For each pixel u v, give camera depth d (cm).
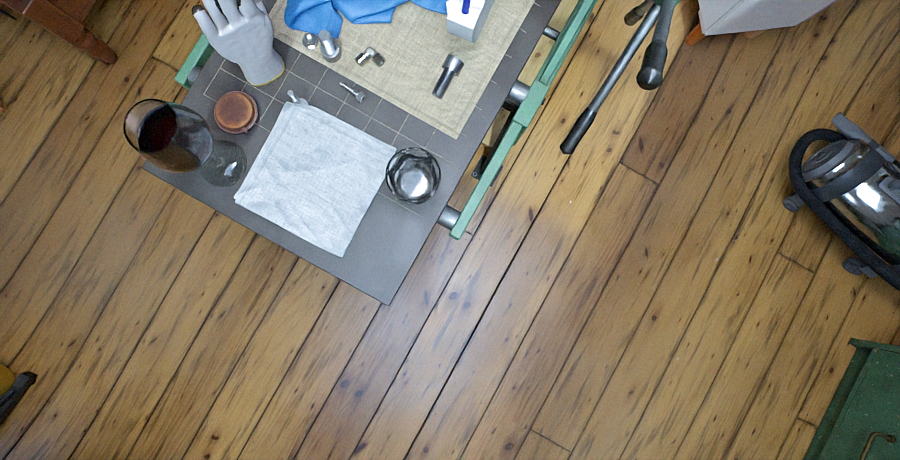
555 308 168.4
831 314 170.7
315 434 163.5
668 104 174.3
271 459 162.6
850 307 171.3
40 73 169.2
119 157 168.0
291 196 82.1
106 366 163.2
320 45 84.3
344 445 163.5
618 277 169.6
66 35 146.5
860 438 150.9
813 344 169.8
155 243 166.4
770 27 159.5
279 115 82.5
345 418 164.1
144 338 164.1
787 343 169.6
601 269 169.7
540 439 165.3
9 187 166.3
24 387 158.7
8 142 167.3
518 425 165.4
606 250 170.2
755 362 168.9
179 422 162.6
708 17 156.5
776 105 175.4
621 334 168.3
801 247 172.1
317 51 84.2
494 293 169.3
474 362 166.5
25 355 162.7
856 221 152.9
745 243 171.7
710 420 167.1
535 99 87.4
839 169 148.8
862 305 171.2
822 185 152.9
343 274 81.9
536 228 170.1
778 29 177.3
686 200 172.1
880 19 178.4
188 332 164.6
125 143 168.3
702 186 172.6
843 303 171.1
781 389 168.5
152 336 164.3
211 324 165.1
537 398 166.2
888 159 156.1
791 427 168.0
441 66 84.6
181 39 171.3
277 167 82.4
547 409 166.0
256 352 164.8
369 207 82.8
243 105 81.4
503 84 84.8
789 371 169.0
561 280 169.1
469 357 166.5
